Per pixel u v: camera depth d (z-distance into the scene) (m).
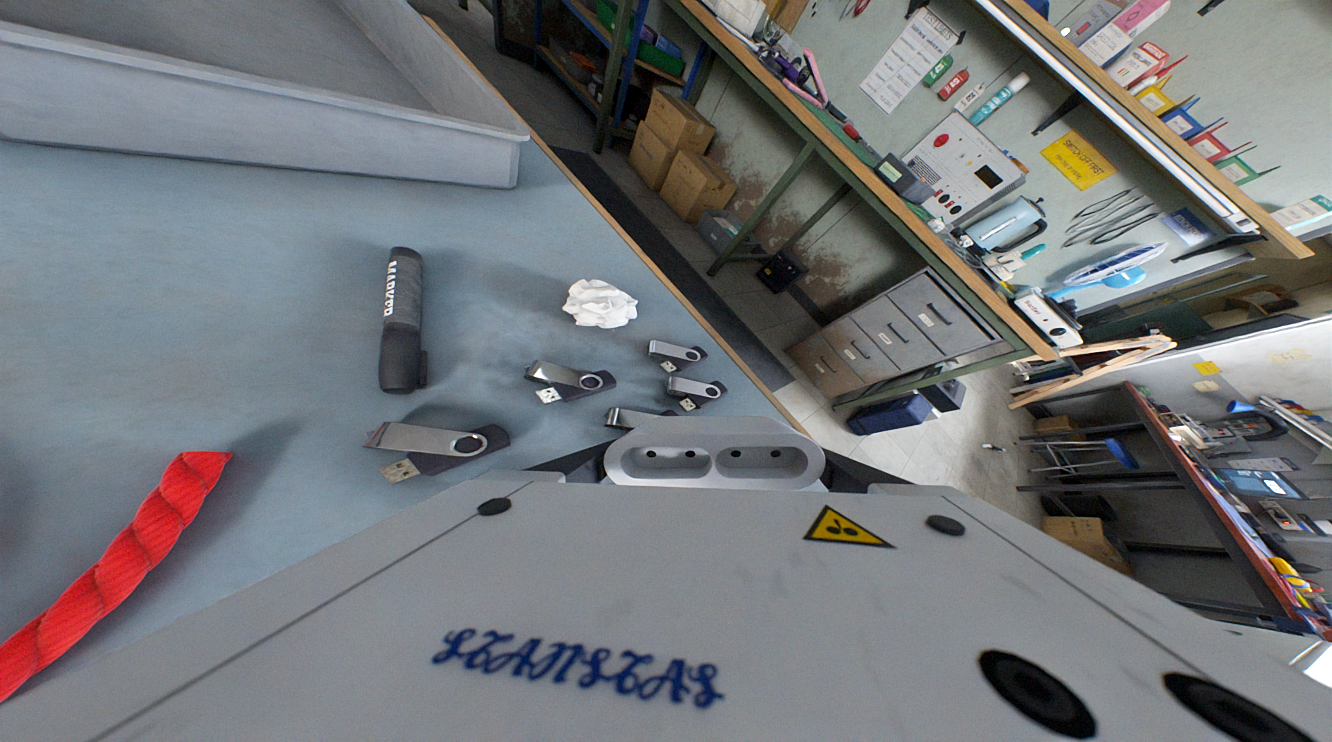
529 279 0.235
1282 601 1.057
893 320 1.203
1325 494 1.751
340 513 0.130
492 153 0.234
